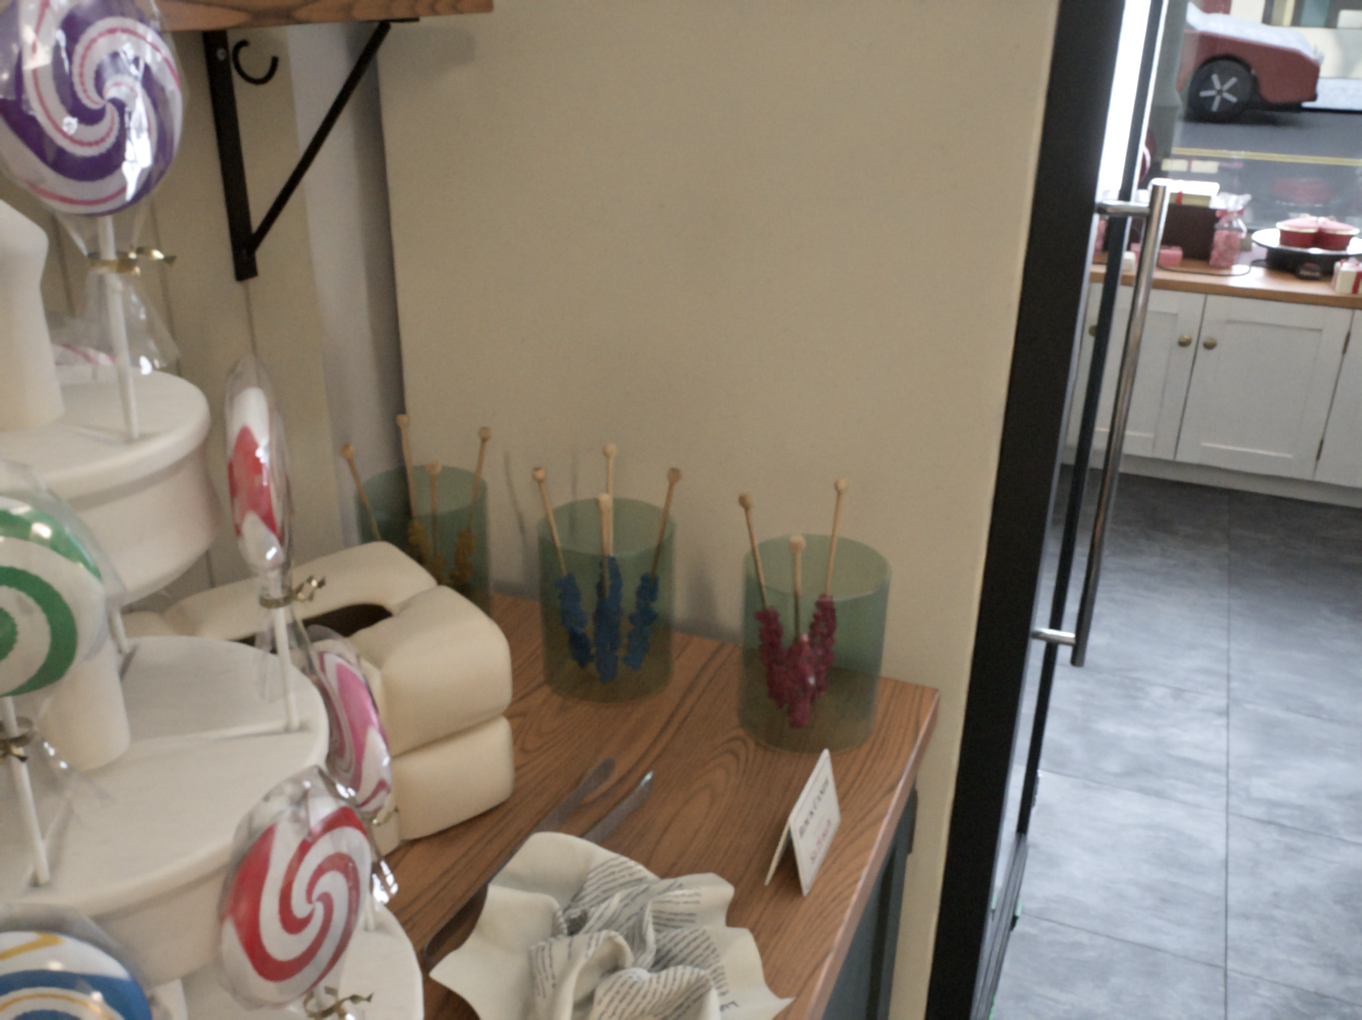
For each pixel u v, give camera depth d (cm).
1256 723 246.0
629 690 91.2
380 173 110.4
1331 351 326.1
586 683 92.0
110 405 39.8
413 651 71.1
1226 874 205.0
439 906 70.3
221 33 85.3
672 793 80.1
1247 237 367.8
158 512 37.7
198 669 48.8
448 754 74.2
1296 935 192.4
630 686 91.7
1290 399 335.2
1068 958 187.2
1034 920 194.5
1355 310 320.3
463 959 64.2
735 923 69.4
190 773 42.6
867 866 74.0
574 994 61.7
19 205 73.5
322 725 45.5
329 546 107.9
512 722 87.2
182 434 37.9
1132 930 192.8
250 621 74.7
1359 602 293.6
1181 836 213.8
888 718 88.4
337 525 108.5
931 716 89.5
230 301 91.4
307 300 99.5
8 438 37.0
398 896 71.0
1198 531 329.0
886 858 87.7
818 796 74.0
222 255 89.8
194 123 85.1
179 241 85.7
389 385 117.4
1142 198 361.2
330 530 107.6
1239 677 261.8
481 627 73.8
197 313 88.5
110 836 39.6
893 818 80.1
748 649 96.9
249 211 90.9
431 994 64.3
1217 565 310.5
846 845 75.7
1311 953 188.9
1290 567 310.1
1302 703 253.0
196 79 84.6
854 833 76.7
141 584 37.5
